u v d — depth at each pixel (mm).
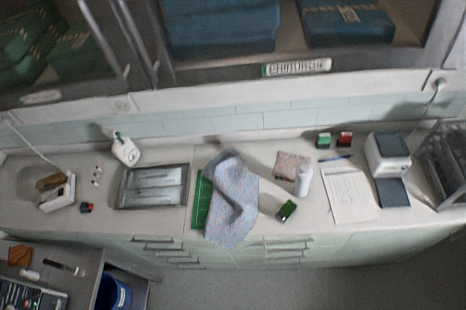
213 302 1495
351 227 793
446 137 727
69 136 1095
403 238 962
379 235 921
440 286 1315
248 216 850
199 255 1242
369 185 866
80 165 1125
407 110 891
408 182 846
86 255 1050
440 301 1265
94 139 1107
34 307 753
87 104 868
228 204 891
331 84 763
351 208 827
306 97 812
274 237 950
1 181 1146
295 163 960
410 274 1397
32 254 1083
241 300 1480
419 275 1382
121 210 948
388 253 1170
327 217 825
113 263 1126
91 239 1107
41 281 1001
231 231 838
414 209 788
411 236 942
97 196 1011
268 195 904
